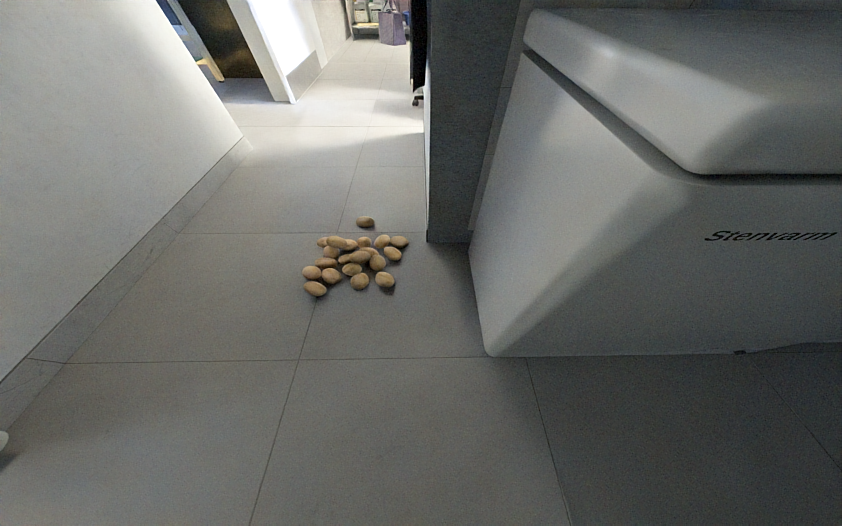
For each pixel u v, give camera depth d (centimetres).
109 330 89.7
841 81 17.7
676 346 71.1
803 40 27.2
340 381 79.5
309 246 116.5
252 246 116.3
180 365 82.2
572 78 33.1
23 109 74.8
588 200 29.9
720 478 65.2
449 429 71.6
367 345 86.9
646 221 24.2
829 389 79.1
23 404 73.4
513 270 55.0
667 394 77.8
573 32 32.7
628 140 25.0
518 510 61.1
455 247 116.9
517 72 51.1
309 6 271.5
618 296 39.1
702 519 60.4
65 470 65.2
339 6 374.0
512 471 65.8
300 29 238.5
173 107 120.3
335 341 87.7
